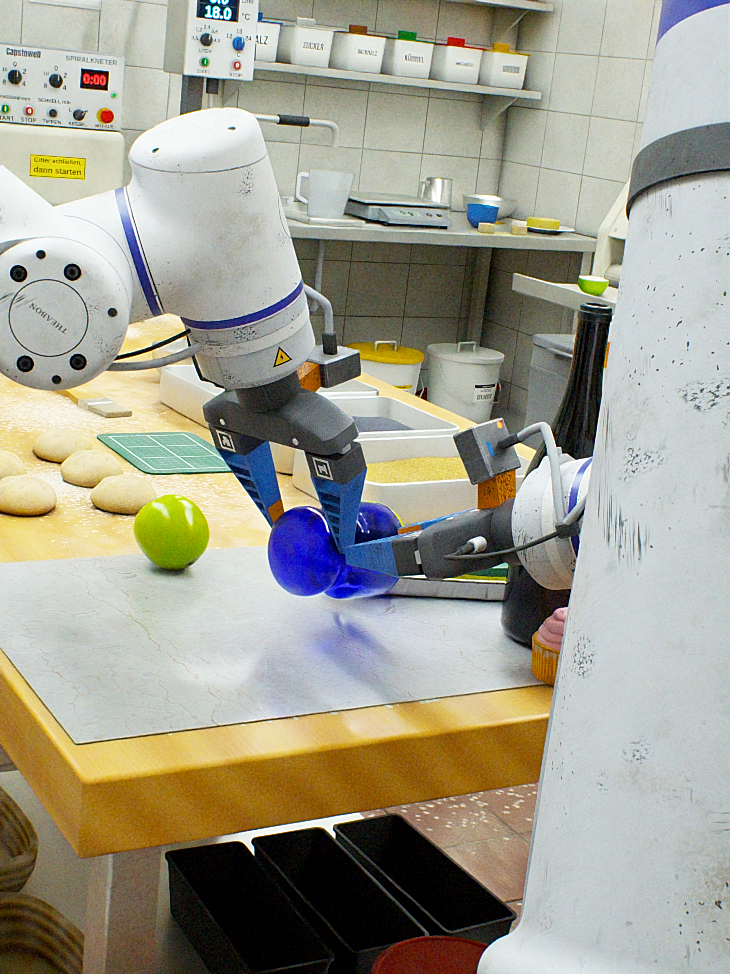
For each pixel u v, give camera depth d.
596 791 0.547
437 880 2.178
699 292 0.561
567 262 5.371
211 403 1.265
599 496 0.584
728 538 0.538
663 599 0.545
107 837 1.026
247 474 1.302
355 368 1.267
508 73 5.379
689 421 0.553
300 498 1.711
